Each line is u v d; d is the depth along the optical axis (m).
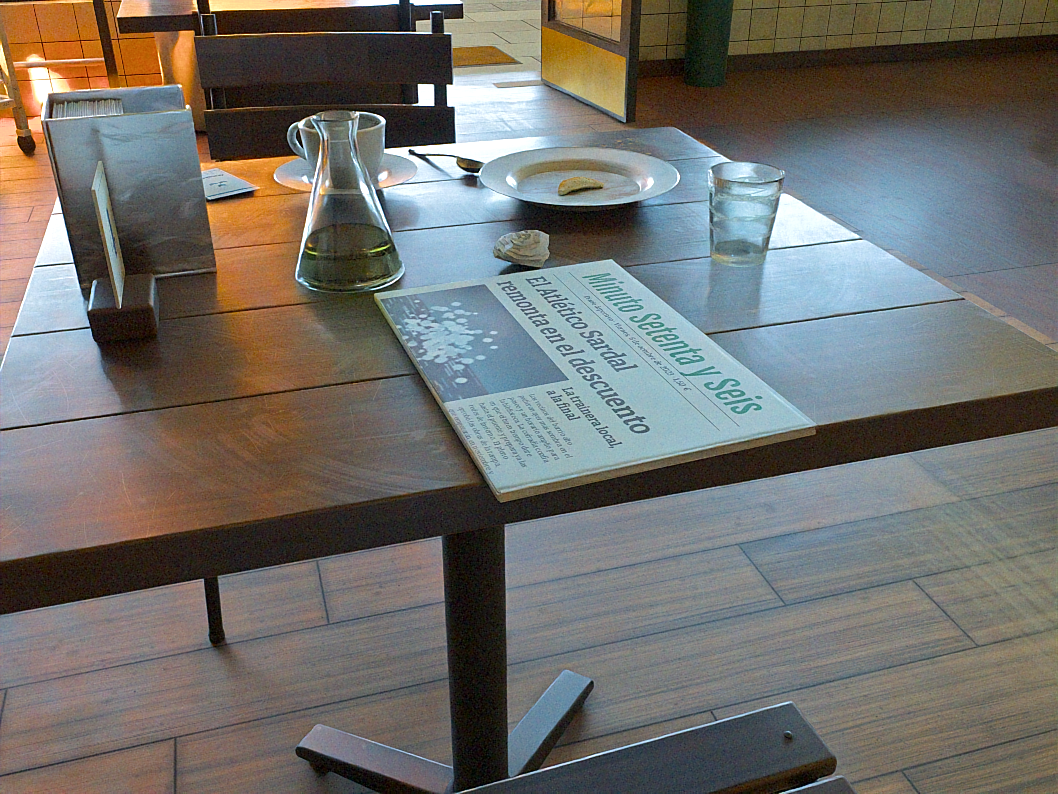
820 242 0.895
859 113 4.444
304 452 0.590
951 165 3.742
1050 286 2.738
